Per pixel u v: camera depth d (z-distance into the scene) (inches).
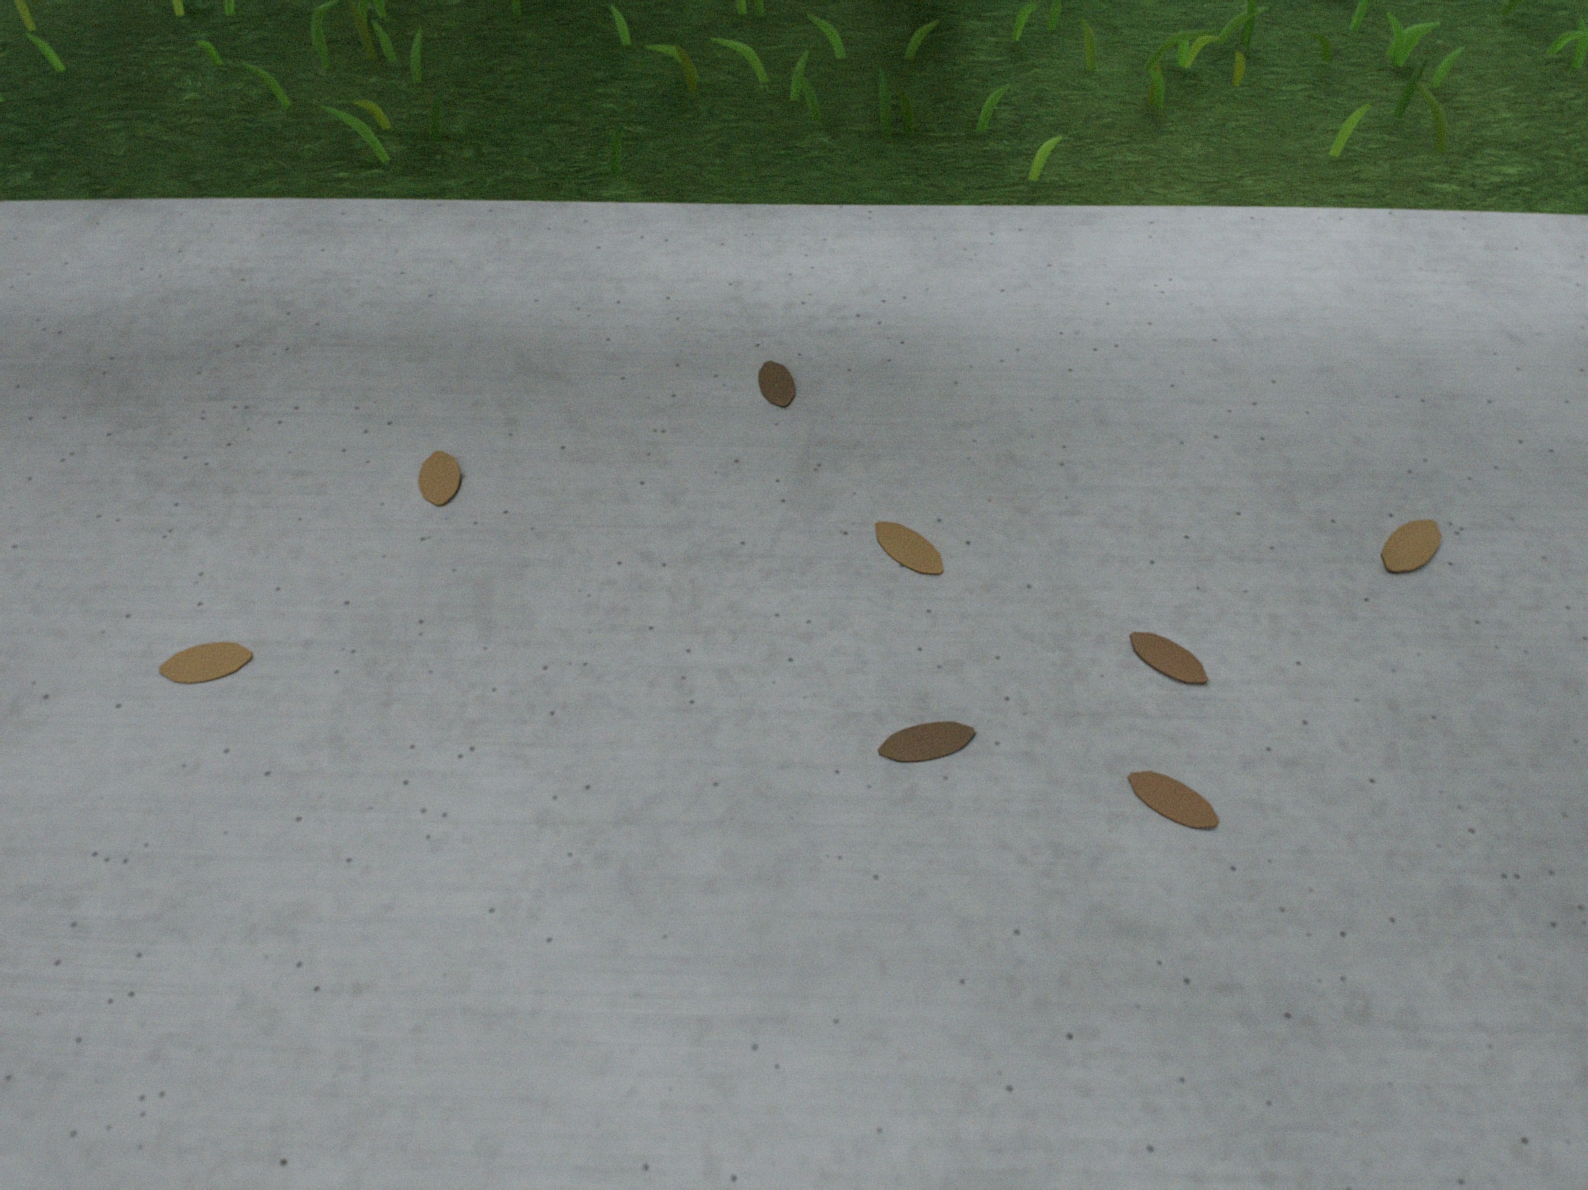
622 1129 10.29
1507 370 15.99
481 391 15.97
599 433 15.47
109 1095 10.49
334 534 14.45
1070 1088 10.46
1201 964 11.11
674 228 18.13
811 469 15.04
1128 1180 10.00
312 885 11.69
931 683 13.04
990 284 17.23
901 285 17.25
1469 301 16.87
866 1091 10.46
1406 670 13.08
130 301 17.20
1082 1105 10.37
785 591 13.85
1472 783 12.22
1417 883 11.57
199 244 18.00
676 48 19.74
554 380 16.10
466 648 13.40
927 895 11.54
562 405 15.80
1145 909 11.44
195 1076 10.59
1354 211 18.18
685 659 13.27
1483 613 13.54
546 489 14.88
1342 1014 10.82
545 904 11.54
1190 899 11.50
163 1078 10.58
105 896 11.64
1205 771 12.34
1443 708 12.78
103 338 16.71
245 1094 10.50
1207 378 15.96
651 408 15.75
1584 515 14.42
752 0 22.21
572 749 12.58
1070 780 12.29
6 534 14.51
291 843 11.97
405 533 14.45
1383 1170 10.00
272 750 12.63
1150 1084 10.47
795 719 12.77
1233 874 11.65
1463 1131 10.17
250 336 16.69
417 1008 10.95
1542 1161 10.01
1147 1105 10.36
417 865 11.80
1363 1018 10.79
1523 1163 10.00
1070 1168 10.06
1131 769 12.36
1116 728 12.67
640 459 15.18
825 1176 10.05
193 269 17.63
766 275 17.42
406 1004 10.97
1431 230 17.88
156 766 12.52
